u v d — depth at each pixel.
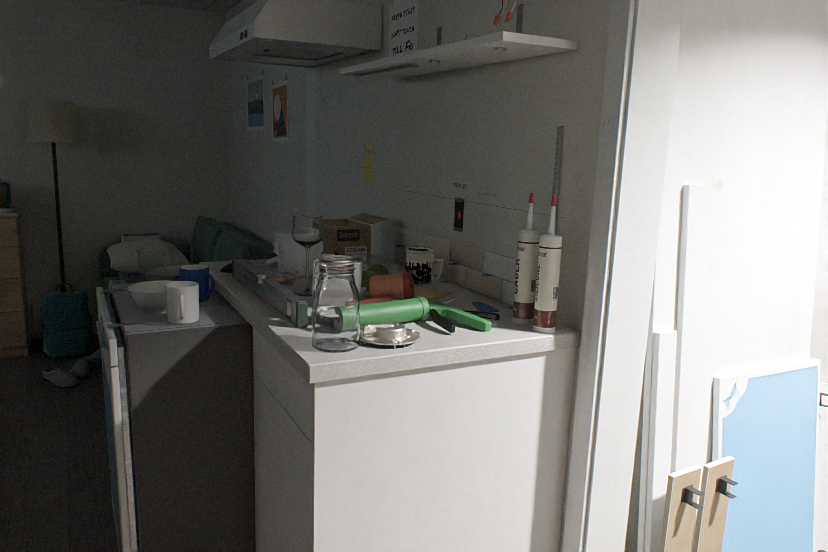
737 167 1.689
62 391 3.475
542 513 1.593
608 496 1.553
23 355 4.005
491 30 1.765
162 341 1.580
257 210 4.049
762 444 1.816
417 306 1.530
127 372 1.573
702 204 1.619
